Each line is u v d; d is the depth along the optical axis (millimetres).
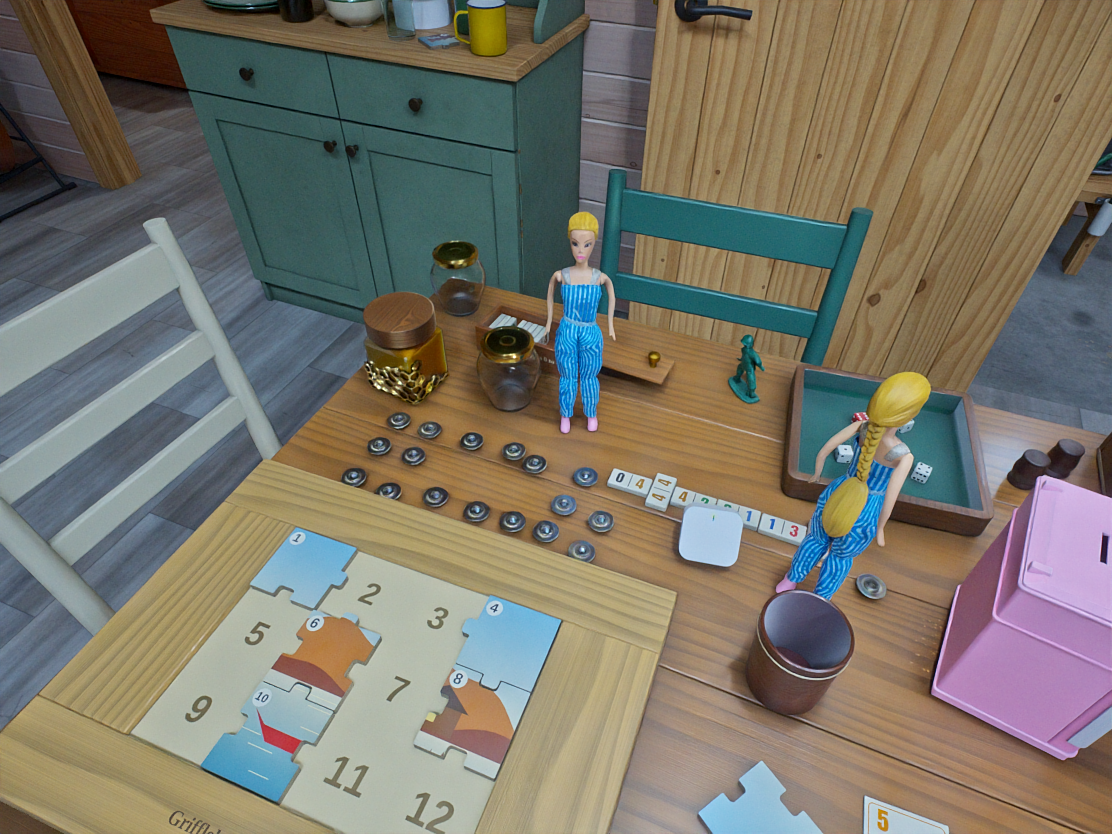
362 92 1672
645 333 1020
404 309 866
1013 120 1468
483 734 557
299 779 540
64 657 1442
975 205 1598
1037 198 1566
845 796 571
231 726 569
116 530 1672
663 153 1633
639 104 1863
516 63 1494
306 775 542
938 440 853
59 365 2112
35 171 3049
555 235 2008
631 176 2003
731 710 620
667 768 585
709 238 1045
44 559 874
